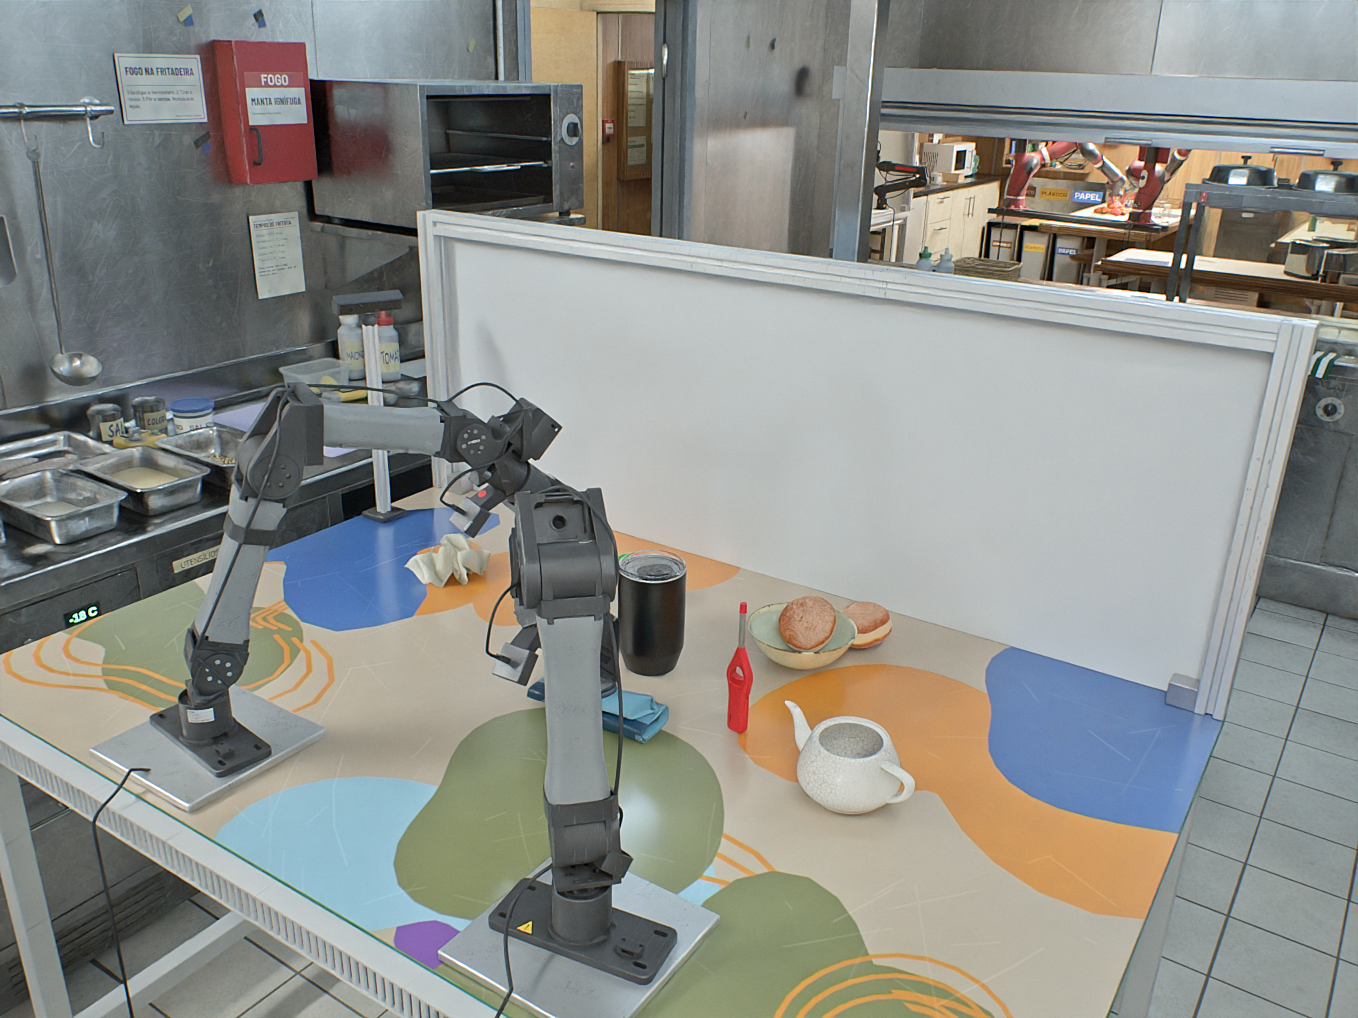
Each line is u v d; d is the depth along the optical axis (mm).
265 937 2395
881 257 8117
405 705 1579
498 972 1108
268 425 1415
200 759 1410
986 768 1475
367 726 1528
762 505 1972
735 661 1499
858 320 1767
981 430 1709
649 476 2093
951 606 1827
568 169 3183
